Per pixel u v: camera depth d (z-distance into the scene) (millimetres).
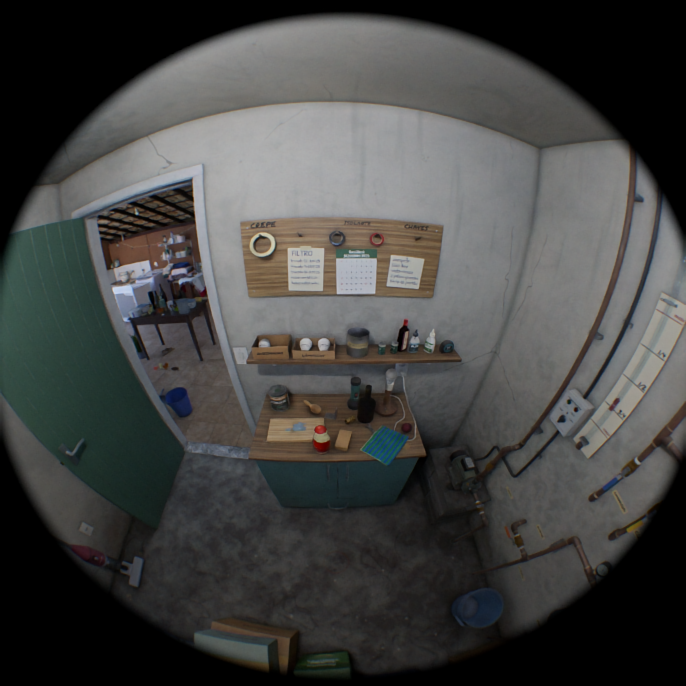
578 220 593
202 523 1233
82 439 693
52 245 525
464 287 1064
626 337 465
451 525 1309
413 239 921
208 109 505
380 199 838
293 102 575
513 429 1074
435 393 1450
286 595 876
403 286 1038
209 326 3281
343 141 695
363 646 577
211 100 446
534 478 840
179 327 4009
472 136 659
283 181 776
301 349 1103
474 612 688
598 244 530
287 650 440
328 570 1059
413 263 979
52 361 602
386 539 1260
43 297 532
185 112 473
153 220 3882
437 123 639
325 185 798
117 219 3179
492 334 1223
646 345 378
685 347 236
